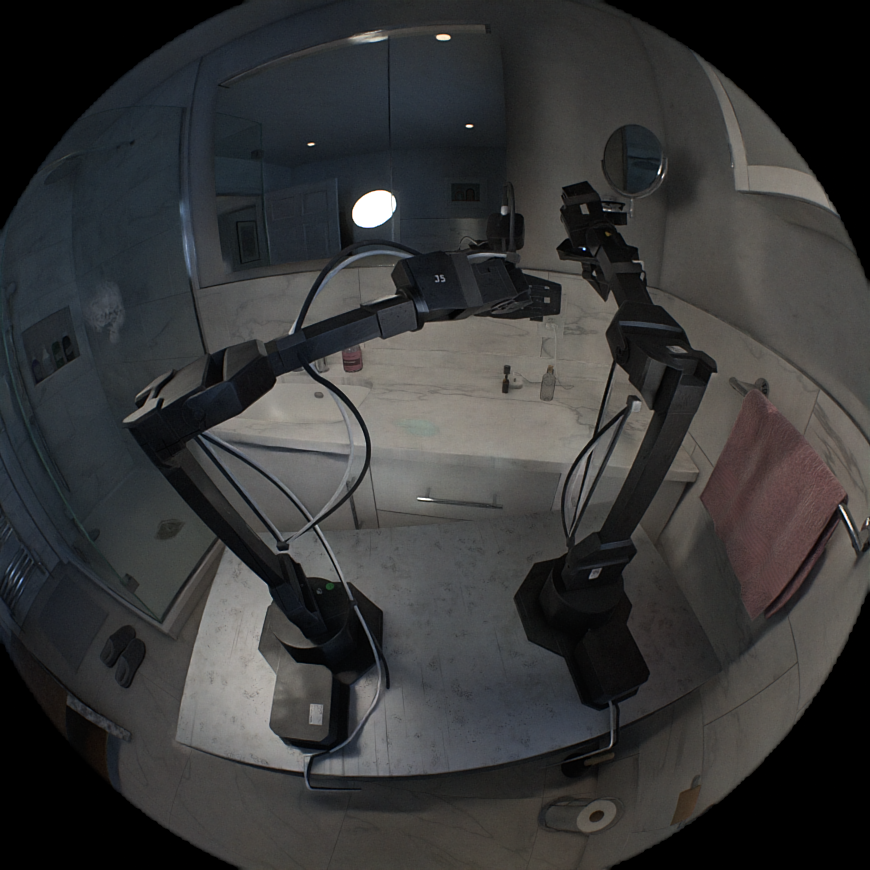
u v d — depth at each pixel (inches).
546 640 18.19
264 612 20.29
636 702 13.70
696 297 26.25
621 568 17.36
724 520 17.00
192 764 24.00
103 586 42.59
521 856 15.67
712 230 20.90
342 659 17.58
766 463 13.59
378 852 17.74
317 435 32.19
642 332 12.67
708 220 21.07
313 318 45.31
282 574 14.83
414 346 45.19
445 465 31.21
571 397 38.02
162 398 8.34
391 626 19.98
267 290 43.92
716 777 7.12
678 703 18.71
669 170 25.31
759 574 12.33
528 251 36.23
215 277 44.10
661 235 30.88
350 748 13.08
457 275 12.11
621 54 16.75
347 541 26.11
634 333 12.79
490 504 30.76
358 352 43.75
